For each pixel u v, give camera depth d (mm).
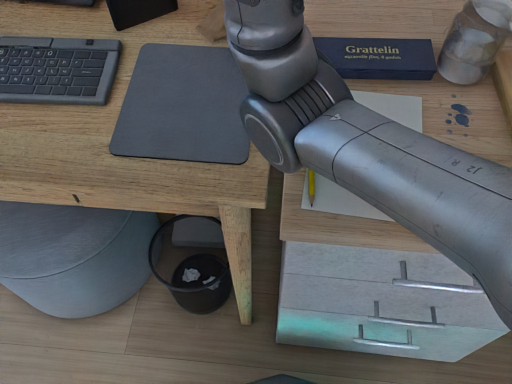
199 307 1254
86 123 653
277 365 1176
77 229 975
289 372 1167
